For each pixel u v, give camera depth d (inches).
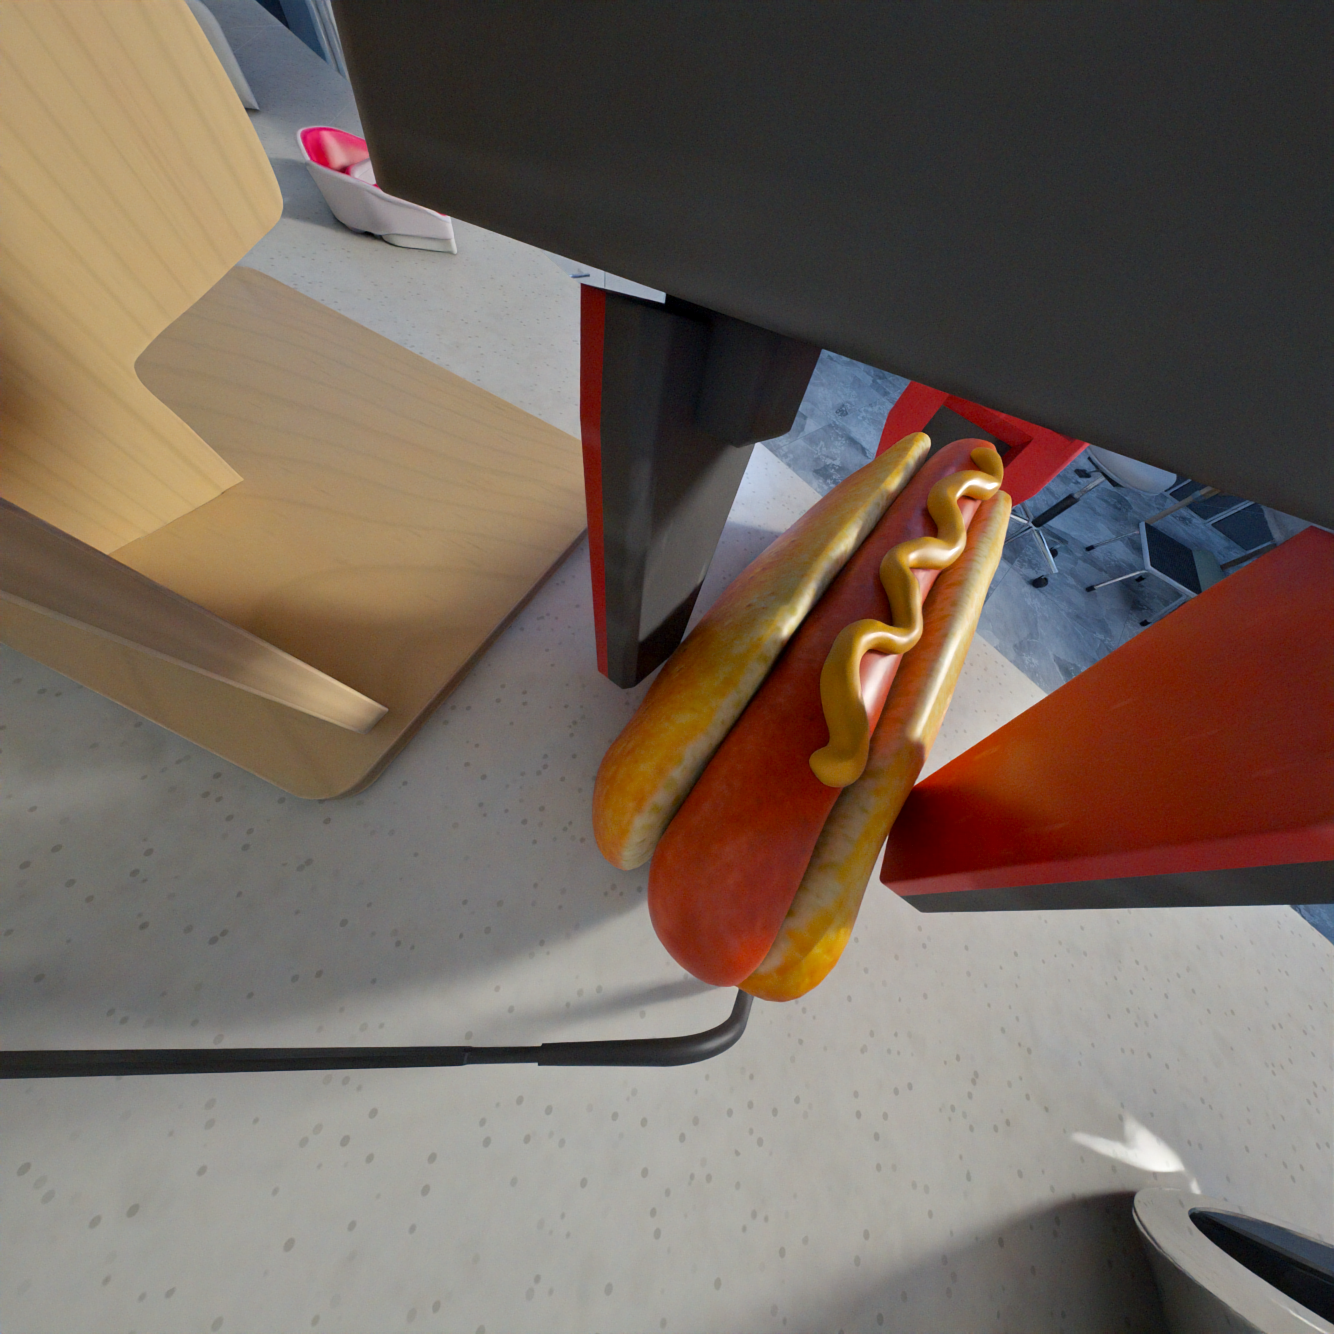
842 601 2.66
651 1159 2.46
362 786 2.88
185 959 2.37
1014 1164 2.89
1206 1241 2.36
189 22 2.31
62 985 2.21
